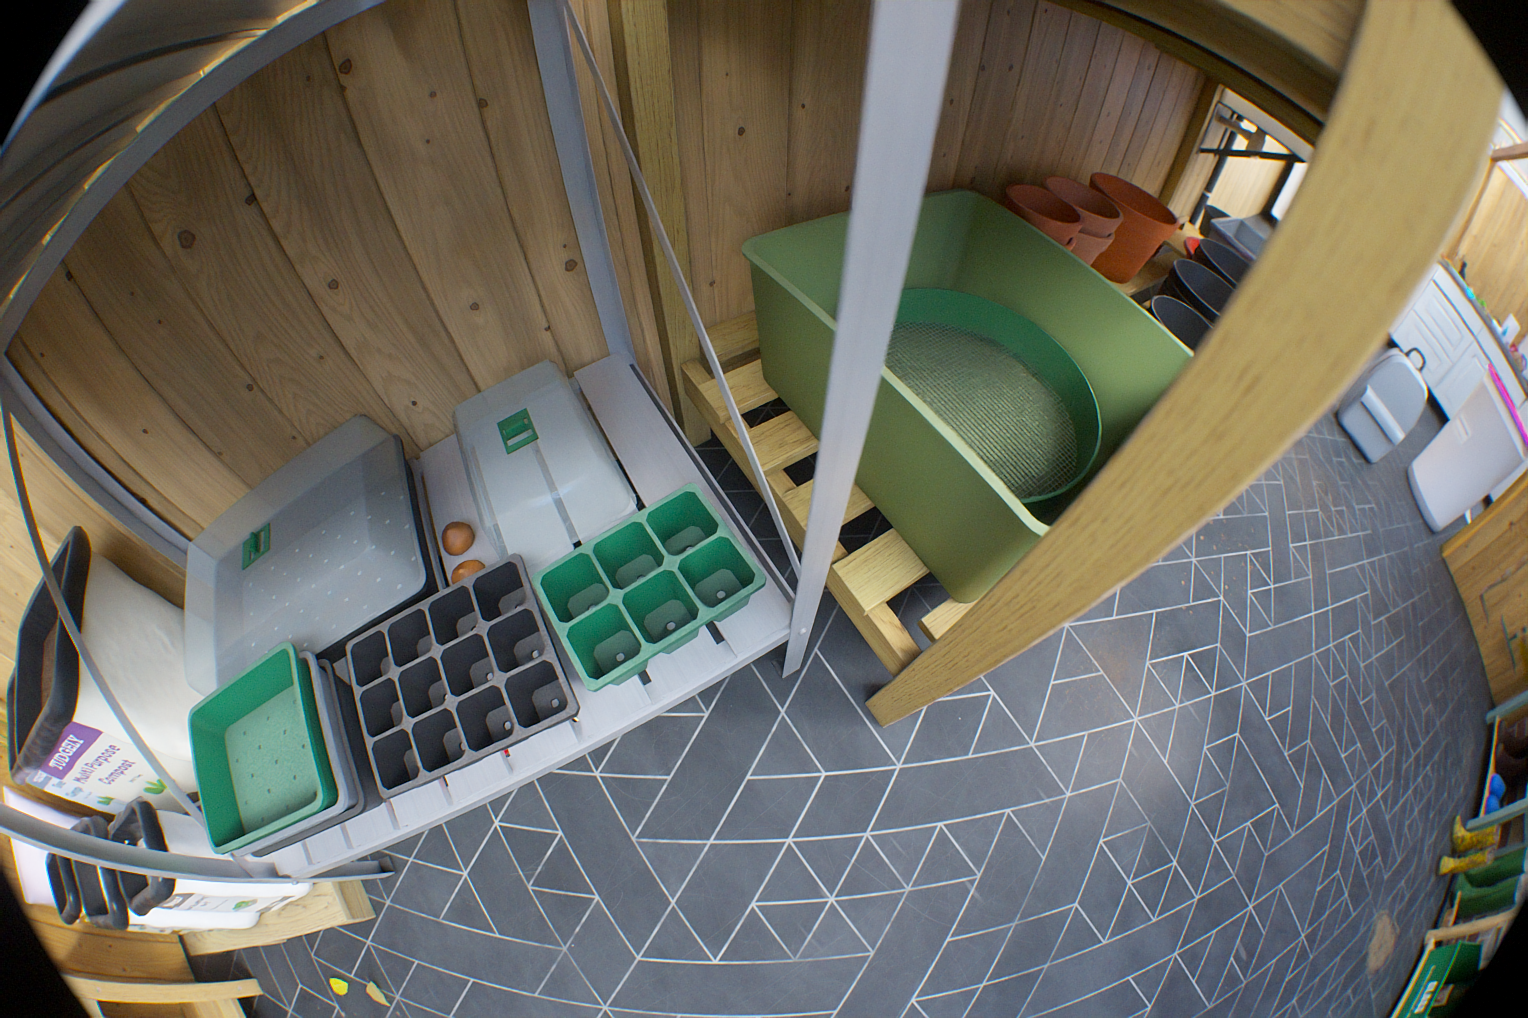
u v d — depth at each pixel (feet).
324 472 1.753
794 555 1.518
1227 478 0.446
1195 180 4.170
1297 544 2.732
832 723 2.264
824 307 2.214
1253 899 1.496
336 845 1.144
